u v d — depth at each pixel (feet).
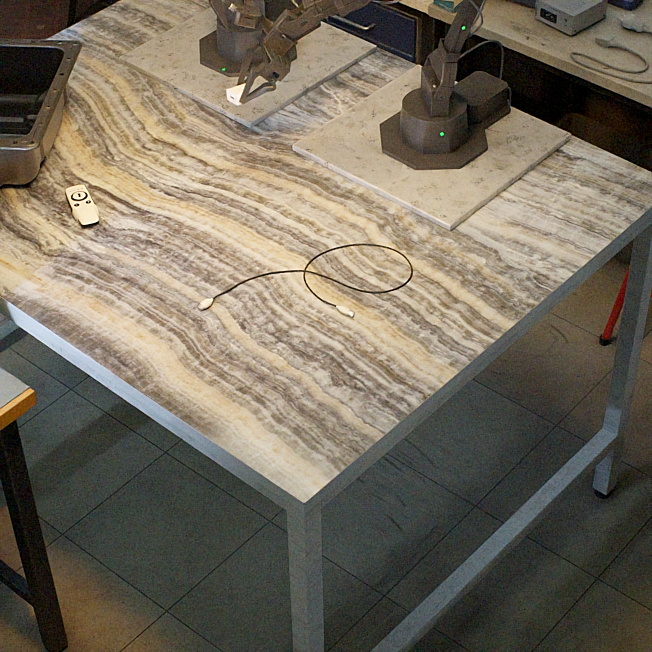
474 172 9.048
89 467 11.221
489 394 11.746
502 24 11.086
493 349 8.011
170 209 8.886
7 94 9.791
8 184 9.107
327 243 8.620
